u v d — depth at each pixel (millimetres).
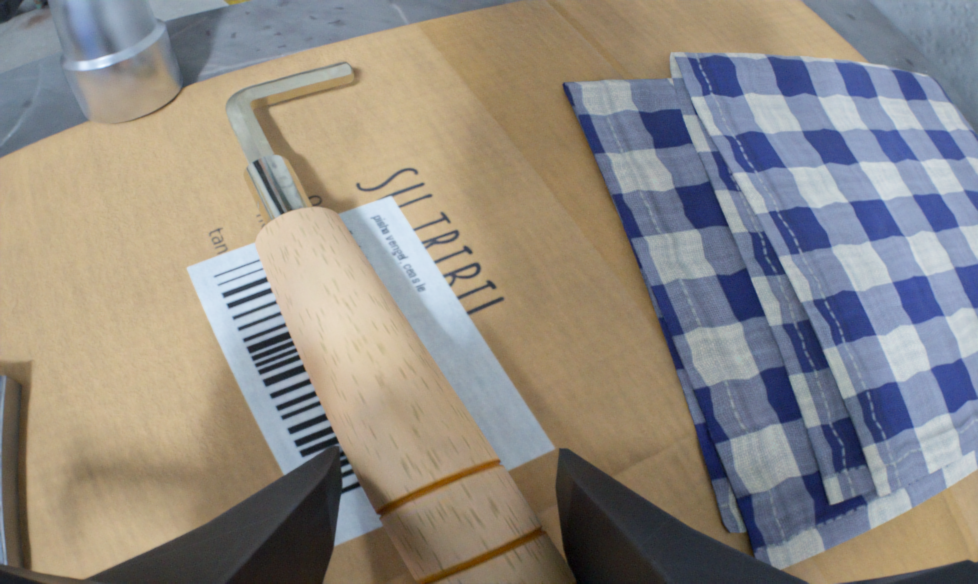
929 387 146
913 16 231
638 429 137
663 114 177
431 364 120
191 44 180
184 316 137
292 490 97
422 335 142
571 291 151
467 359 140
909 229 169
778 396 142
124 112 153
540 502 128
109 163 152
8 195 144
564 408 138
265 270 131
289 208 135
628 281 154
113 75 143
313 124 165
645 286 154
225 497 120
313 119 166
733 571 72
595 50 191
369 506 123
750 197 166
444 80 177
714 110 178
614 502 96
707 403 139
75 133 156
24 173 148
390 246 151
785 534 127
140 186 150
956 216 176
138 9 138
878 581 52
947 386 146
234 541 78
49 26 1328
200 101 165
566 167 168
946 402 144
